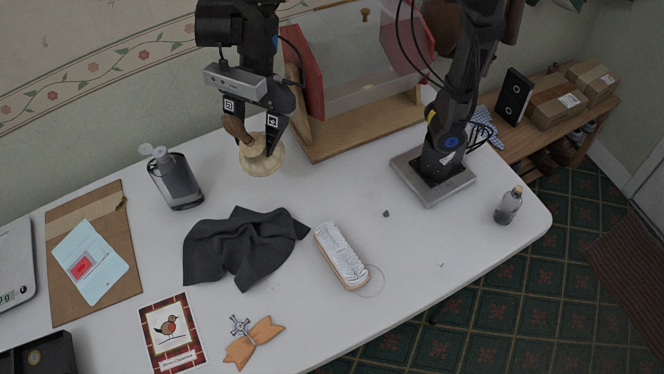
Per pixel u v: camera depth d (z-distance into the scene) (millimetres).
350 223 744
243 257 675
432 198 750
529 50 1341
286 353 605
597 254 1435
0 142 667
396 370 1251
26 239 719
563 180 1686
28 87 628
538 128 1257
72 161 805
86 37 628
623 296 1315
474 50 504
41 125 699
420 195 756
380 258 699
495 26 489
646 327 1224
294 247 718
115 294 663
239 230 708
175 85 811
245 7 460
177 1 674
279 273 689
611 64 1434
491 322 1327
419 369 1248
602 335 1243
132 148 872
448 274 674
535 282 1404
